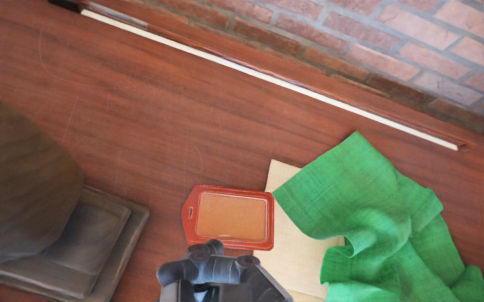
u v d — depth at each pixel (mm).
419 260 353
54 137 320
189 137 364
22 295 255
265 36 563
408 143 465
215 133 377
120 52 392
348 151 419
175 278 184
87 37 388
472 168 480
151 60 400
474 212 439
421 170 447
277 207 352
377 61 557
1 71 336
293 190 366
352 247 335
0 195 121
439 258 386
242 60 421
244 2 510
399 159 445
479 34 469
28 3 386
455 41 491
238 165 366
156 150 345
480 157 498
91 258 211
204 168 352
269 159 382
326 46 555
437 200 410
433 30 479
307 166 389
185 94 390
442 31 477
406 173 436
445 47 502
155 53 407
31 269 232
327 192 378
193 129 371
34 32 370
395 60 548
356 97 478
